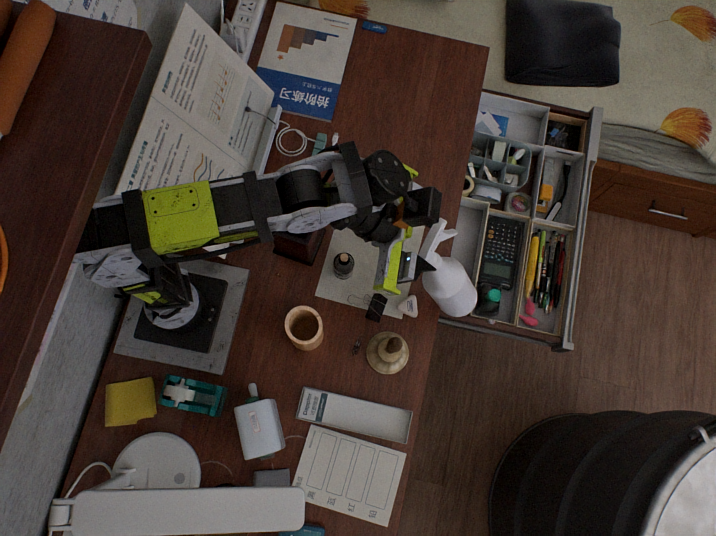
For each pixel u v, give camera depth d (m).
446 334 1.836
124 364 1.034
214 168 1.014
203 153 0.988
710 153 1.472
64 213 0.451
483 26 1.499
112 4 0.810
